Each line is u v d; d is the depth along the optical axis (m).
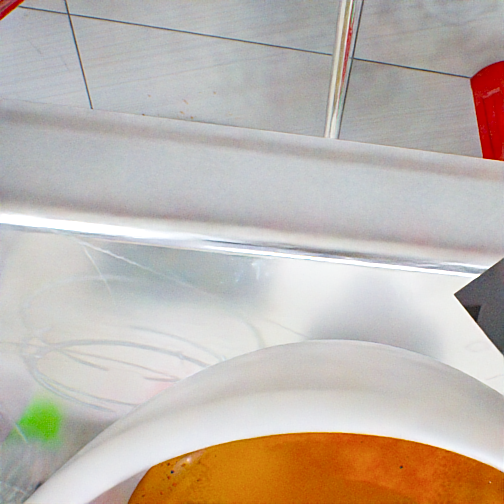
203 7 0.895
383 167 0.153
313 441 0.070
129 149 0.143
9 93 1.035
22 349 0.180
